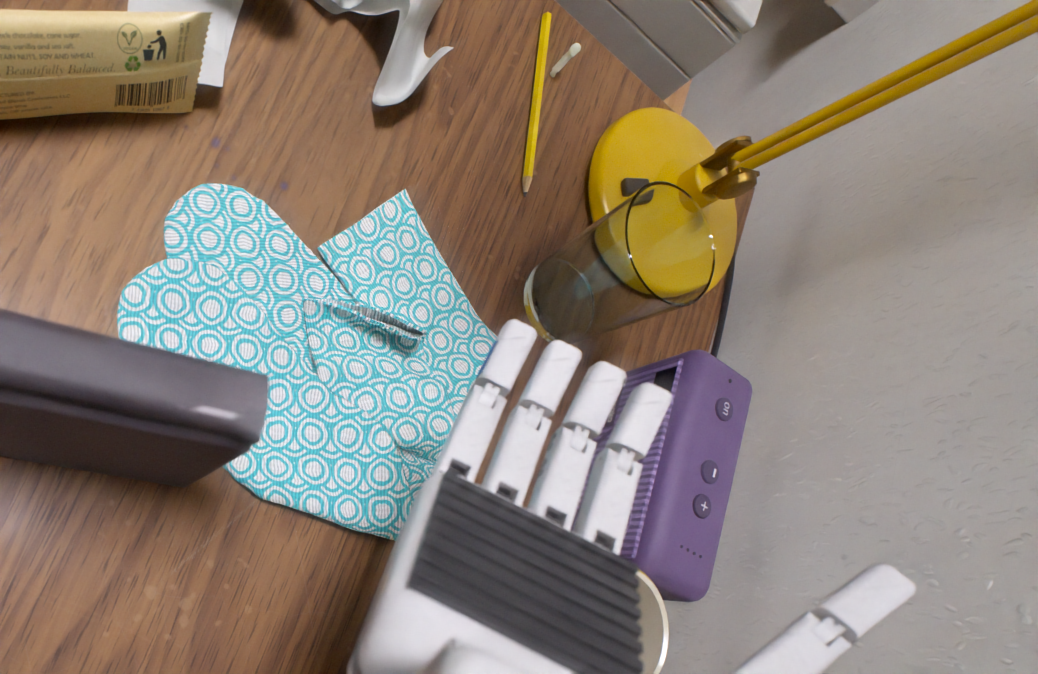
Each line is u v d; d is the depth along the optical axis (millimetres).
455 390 396
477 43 429
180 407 192
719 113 663
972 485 335
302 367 359
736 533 445
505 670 104
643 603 348
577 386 448
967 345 365
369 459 364
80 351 182
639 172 450
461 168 419
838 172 496
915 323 396
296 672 362
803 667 188
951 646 315
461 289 413
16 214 318
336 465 359
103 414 195
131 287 333
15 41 270
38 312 320
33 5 325
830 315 451
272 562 359
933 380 373
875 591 198
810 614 200
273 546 360
